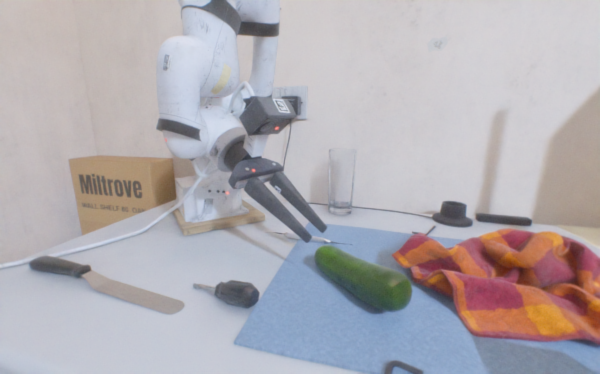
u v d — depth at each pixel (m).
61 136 0.879
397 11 0.627
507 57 0.586
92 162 0.819
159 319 0.312
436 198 0.688
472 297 0.313
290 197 0.417
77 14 0.889
